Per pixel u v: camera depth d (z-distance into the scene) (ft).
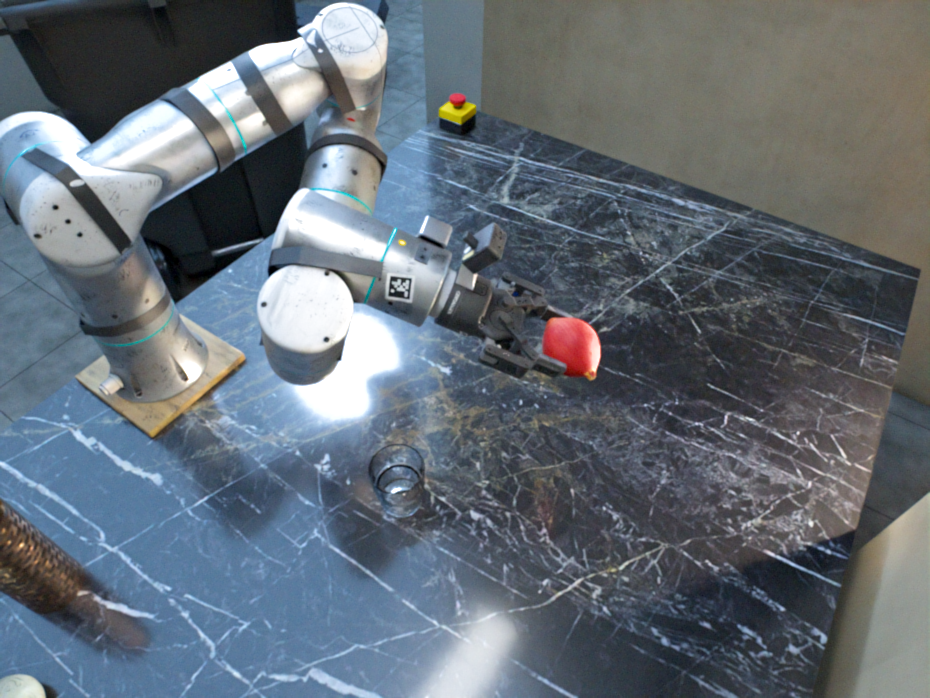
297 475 2.975
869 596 2.824
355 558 2.712
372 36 2.565
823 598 2.625
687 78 5.767
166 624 2.509
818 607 2.599
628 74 6.063
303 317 2.100
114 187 2.222
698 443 3.135
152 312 2.895
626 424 3.205
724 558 2.738
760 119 5.633
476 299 2.320
